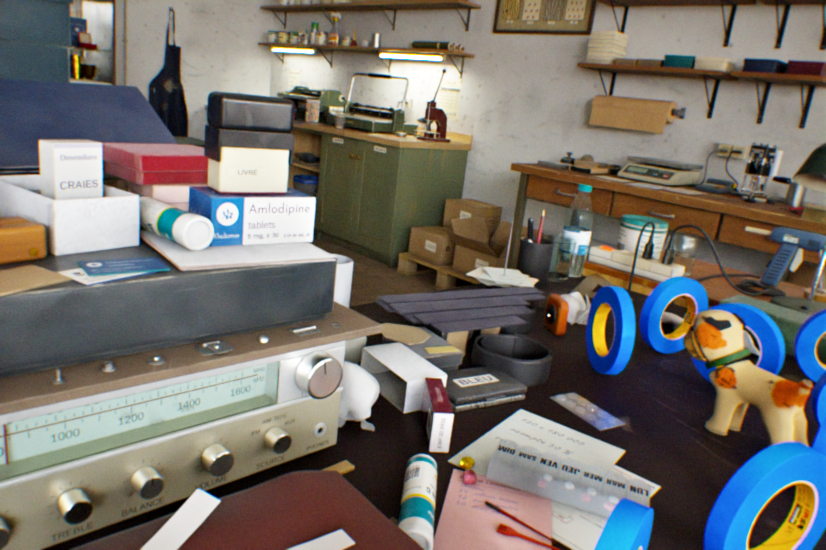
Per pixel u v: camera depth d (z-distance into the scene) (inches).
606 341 42.85
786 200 113.45
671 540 22.89
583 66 139.36
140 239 23.57
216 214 22.78
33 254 19.52
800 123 118.96
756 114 124.39
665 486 26.31
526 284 50.33
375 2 186.33
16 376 17.52
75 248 20.85
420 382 29.85
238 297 21.62
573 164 142.11
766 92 122.54
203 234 22.44
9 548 17.66
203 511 14.37
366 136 167.44
